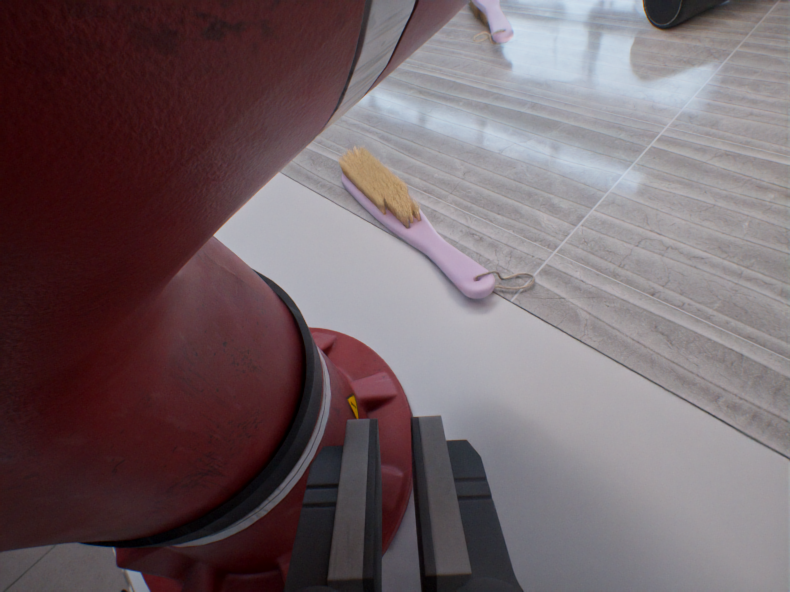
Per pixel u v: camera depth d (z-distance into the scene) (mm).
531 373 313
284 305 225
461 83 585
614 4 639
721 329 302
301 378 208
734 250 340
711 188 383
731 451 258
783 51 486
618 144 445
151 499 141
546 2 690
